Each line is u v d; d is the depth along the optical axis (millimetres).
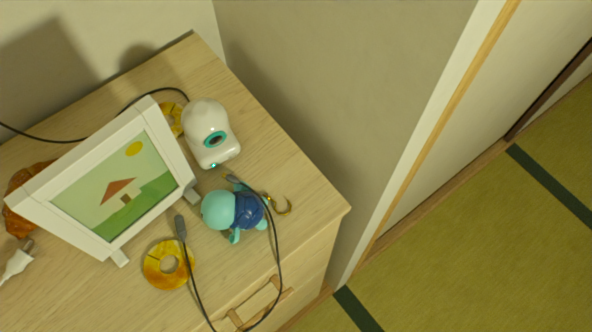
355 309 1507
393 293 1529
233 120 738
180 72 775
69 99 760
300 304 1306
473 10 340
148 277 630
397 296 1526
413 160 644
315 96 678
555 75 1388
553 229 1626
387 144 581
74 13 648
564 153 1749
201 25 832
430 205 1656
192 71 776
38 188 441
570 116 1816
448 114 574
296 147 719
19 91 686
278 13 614
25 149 713
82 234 550
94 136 465
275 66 739
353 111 604
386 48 459
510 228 1625
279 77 754
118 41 736
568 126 1797
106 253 626
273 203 681
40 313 614
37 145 716
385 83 499
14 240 655
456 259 1578
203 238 658
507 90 1012
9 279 632
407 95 478
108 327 608
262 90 870
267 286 753
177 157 589
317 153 825
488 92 882
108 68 765
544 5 657
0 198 680
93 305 619
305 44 603
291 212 675
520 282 1549
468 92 763
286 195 686
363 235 906
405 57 442
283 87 767
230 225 640
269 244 655
